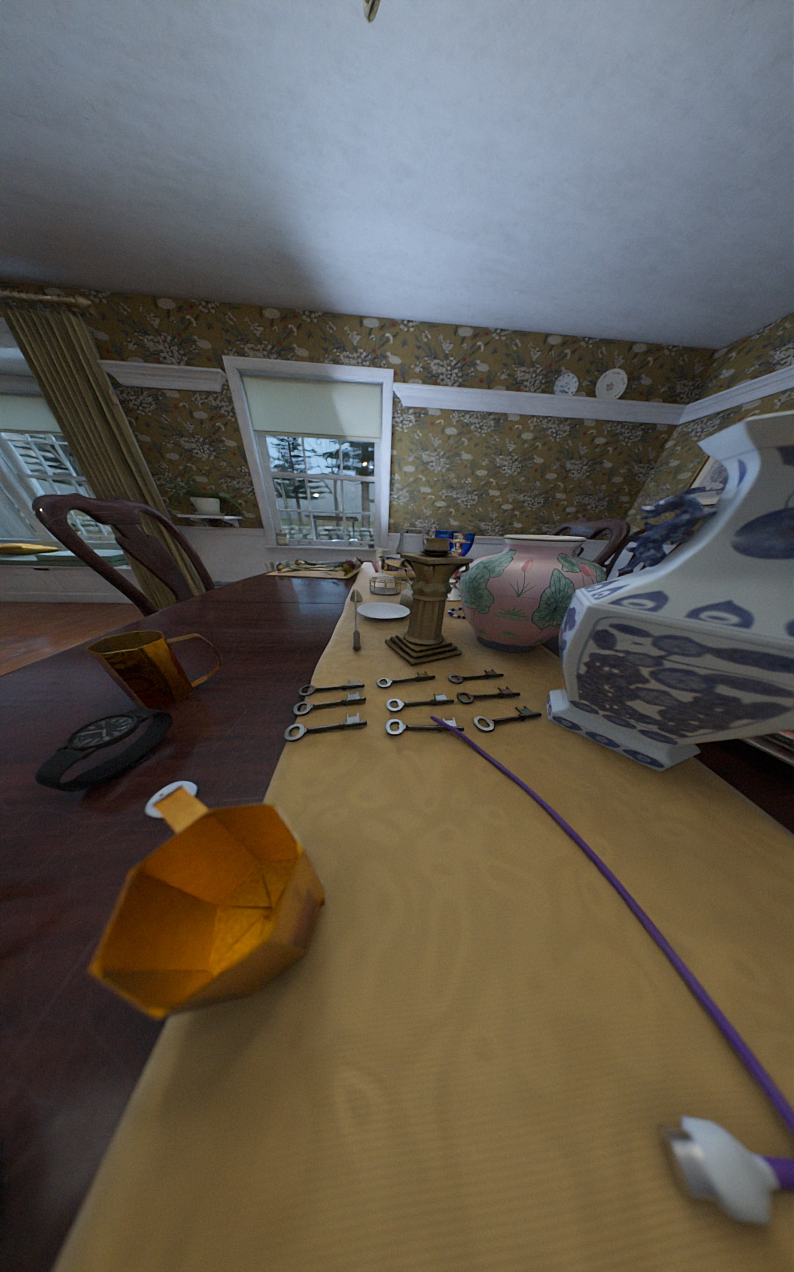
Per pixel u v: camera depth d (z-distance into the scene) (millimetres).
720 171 829
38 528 2509
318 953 123
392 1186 81
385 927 132
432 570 315
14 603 2344
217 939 125
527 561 326
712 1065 101
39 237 1108
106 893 141
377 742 242
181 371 1514
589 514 2192
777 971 123
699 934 134
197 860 112
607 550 832
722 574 160
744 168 820
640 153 796
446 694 314
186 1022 105
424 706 292
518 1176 82
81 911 135
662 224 978
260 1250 73
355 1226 76
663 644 174
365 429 1778
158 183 912
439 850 164
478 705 297
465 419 1767
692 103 700
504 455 1904
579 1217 78
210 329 1464
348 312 1446
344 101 718
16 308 1383
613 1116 91
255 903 137
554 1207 79
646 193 890
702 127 741
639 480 2055
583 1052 102
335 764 218
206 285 1310
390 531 2186
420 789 201
